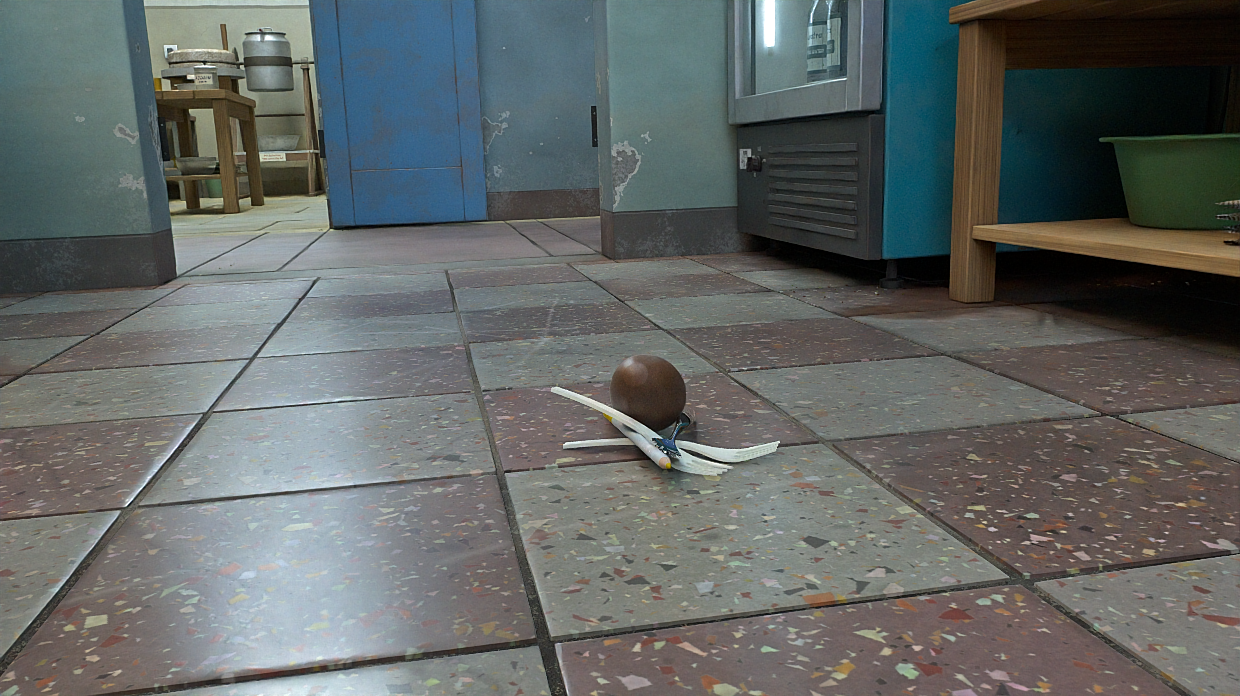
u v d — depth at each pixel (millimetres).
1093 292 1382
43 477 711
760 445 704
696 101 1975
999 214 1453
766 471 670
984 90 1266
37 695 416
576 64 3261
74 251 1801
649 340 1144
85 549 574
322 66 3036
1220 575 490
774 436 749
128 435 815
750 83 1911
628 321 1277
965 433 740
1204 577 488
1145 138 1123
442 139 3119
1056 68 1304
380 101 3078
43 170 1764
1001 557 520
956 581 494
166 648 452
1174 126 1482
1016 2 1147
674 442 696
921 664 416
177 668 434
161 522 613
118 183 1793
